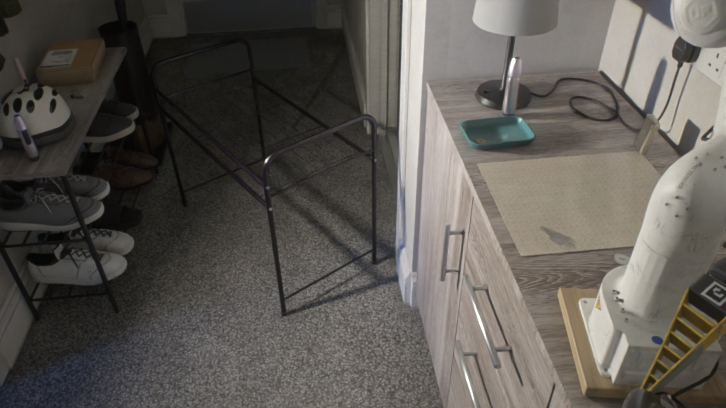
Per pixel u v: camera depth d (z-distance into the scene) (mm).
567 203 1049
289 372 1753
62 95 1939
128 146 2756
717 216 613
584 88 1394
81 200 1788
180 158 2678
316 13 3813
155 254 2173
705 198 606
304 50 3582
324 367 1764
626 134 1229
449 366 1451
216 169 2603
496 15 1185
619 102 1337
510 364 967
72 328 1904
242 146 2748
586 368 754
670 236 647
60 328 1905
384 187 2473
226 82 3276
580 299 841
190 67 3422
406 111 1696
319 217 2324
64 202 1761
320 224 2290
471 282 1174
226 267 2111
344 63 3442
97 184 1871
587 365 758
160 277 2078
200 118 2963
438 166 1394
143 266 2124
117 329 1896
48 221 1753
